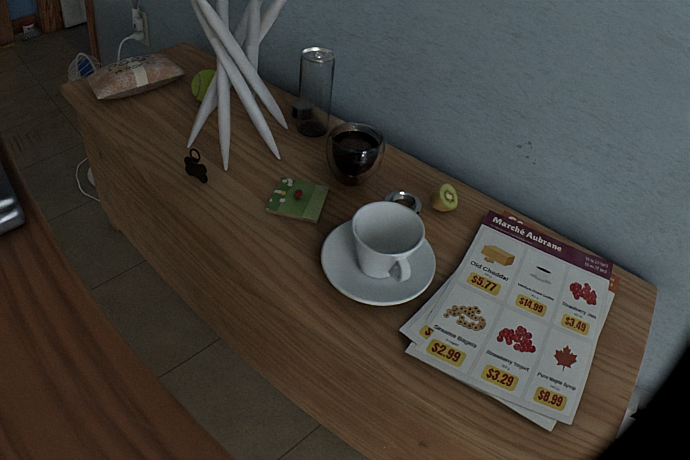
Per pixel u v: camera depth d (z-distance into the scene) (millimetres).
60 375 122
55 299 152
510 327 417
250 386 769
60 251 176
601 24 444
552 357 365
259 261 540
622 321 385
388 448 497
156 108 855
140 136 772
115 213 1028
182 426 112
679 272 398
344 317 464
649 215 441
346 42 796
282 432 672
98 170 997
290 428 681
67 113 1662
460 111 666
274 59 960
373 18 733
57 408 109
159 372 783
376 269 487
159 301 953
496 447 293
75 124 1596
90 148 982
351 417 538
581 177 528
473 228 581
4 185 179
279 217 610
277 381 685
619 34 427
